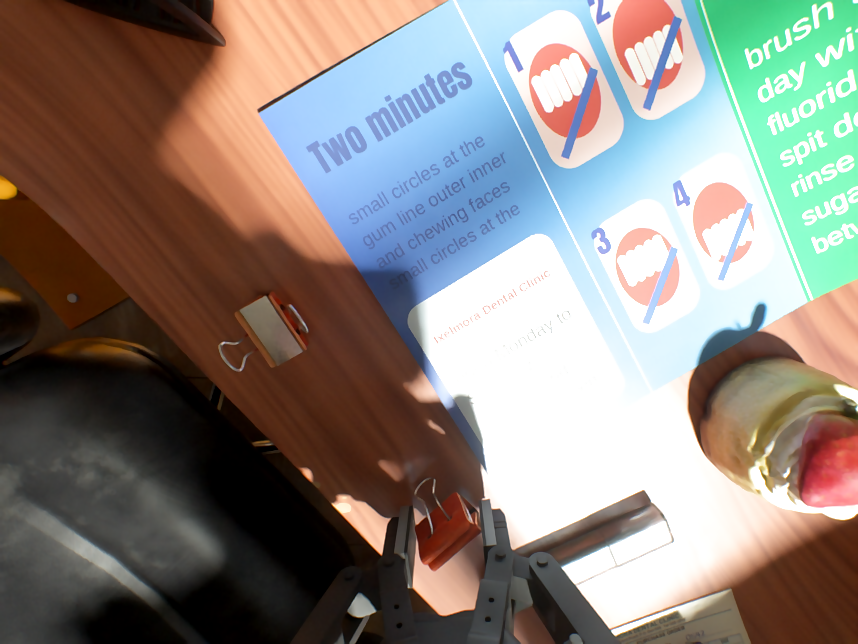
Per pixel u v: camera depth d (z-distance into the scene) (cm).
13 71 21.0
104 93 21.3
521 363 25.5
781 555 30.2
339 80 21.7
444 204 23.3
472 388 25.4
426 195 23.1
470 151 23.0
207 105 21.7
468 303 24.4
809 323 27.0
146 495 47.6
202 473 50.4
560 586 19.8
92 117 21.4
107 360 49.5
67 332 95.3
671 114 23.7
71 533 47.8
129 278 23.0
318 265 23.7
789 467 22.8
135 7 20.7
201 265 23.2
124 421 47.3
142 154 21.9
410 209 23.2
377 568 21.9
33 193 21.9
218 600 50.5
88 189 22.0
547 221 24.2
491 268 24.3
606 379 26.3
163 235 22.8
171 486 48.5
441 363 24.9
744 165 24.6
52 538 47.2
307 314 24.2
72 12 20.7
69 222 22.3
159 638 50.7
